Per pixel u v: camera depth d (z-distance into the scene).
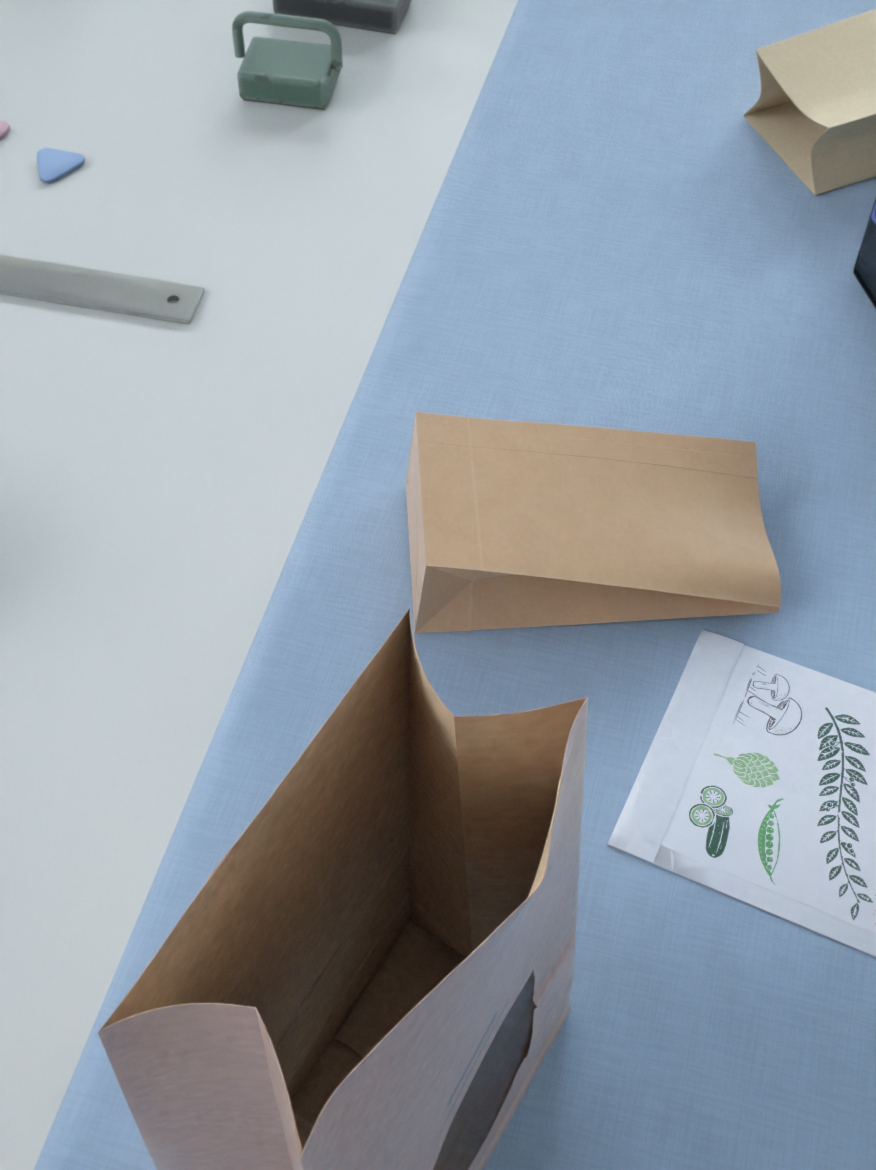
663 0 1.455
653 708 0.986
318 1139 0.512
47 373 1.159
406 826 0.791
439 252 1.242
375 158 1.313
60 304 1.204
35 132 1.331
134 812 0.939
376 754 0.681
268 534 1.069
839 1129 0.828
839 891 0.907
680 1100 0.836
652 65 1.394
